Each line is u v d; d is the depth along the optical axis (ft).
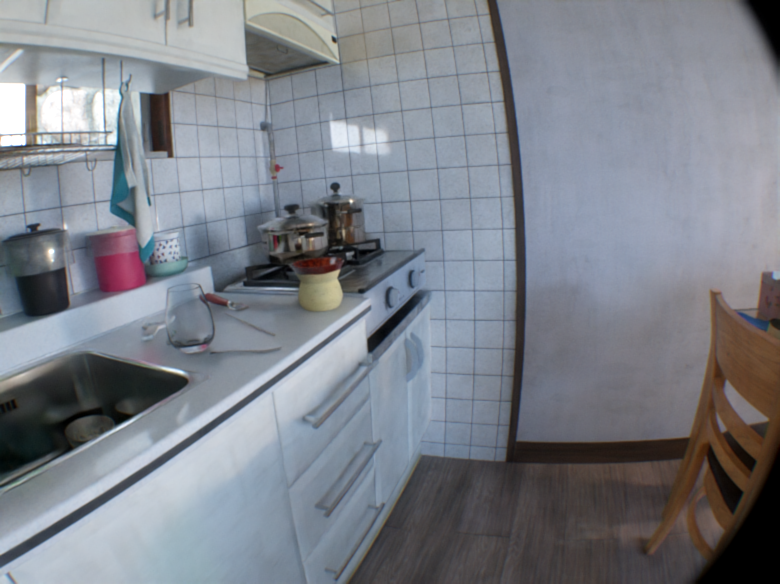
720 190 3.353
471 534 3.877
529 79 4.210
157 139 4.179
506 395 4.958
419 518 4.309
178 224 4.288
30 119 2.751
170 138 4.172
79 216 3.231
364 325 3.332
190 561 1.563
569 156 4.184
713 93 3.164
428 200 5.005
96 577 1.119
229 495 1.855
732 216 3.315
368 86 5.054
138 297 3.226
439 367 5.298
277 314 3.127
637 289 4.045
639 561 2.659
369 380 3.456
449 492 4.689
